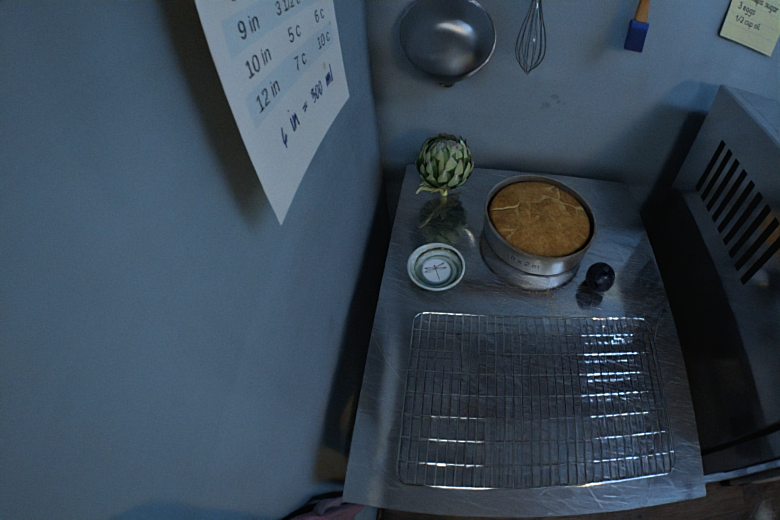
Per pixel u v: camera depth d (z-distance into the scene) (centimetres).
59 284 11.4
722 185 50.4
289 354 39.5
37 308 10.1
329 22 31.9
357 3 51.8
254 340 31.4
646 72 58.5
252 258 30.9
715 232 52.5
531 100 68.4
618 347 49.5
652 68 57.5
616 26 53.0
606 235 66.3
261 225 32.2
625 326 53.6
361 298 74.3
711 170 53.6
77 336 12.3
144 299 17.4
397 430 44.9
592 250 64.0
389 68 66.5
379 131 78.7
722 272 49.8
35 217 10.0
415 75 67.2
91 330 13.3
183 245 21.1
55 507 9.1
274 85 23.7
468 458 42.2
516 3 53.5
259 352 32.4
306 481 43.1
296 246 40.8
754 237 42.0
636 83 60.9
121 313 15.5
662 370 48.0
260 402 32.1
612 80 61.6
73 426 11.3
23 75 8.3
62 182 11.3
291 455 38.8
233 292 27.8
